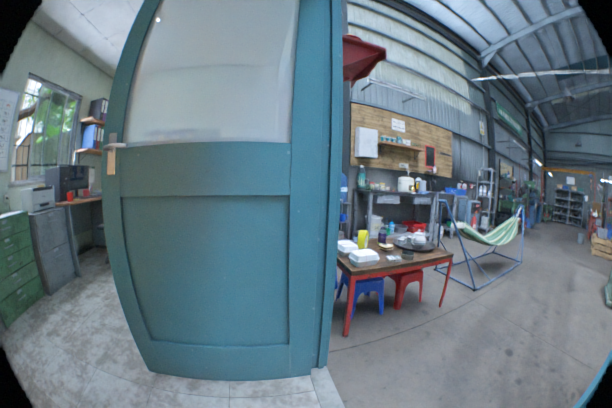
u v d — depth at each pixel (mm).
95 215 1842
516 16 1625
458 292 1528
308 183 703
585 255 1303
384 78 3248
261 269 717
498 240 1960
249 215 682
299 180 694
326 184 767
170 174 582
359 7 2895
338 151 761
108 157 495
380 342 1066
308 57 637
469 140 4021
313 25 618
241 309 718
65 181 1052
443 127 3600
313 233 732
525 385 367
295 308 757
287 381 788
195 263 654
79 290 943
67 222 1026
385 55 848
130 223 569
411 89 3404
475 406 443
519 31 1966
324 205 776
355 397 691
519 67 3356
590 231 2062
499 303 1193
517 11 1452
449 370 732
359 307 1469
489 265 2014
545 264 1628
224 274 686
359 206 3316
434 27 3314
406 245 1517
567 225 4464
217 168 622
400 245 1520
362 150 3036
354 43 824
